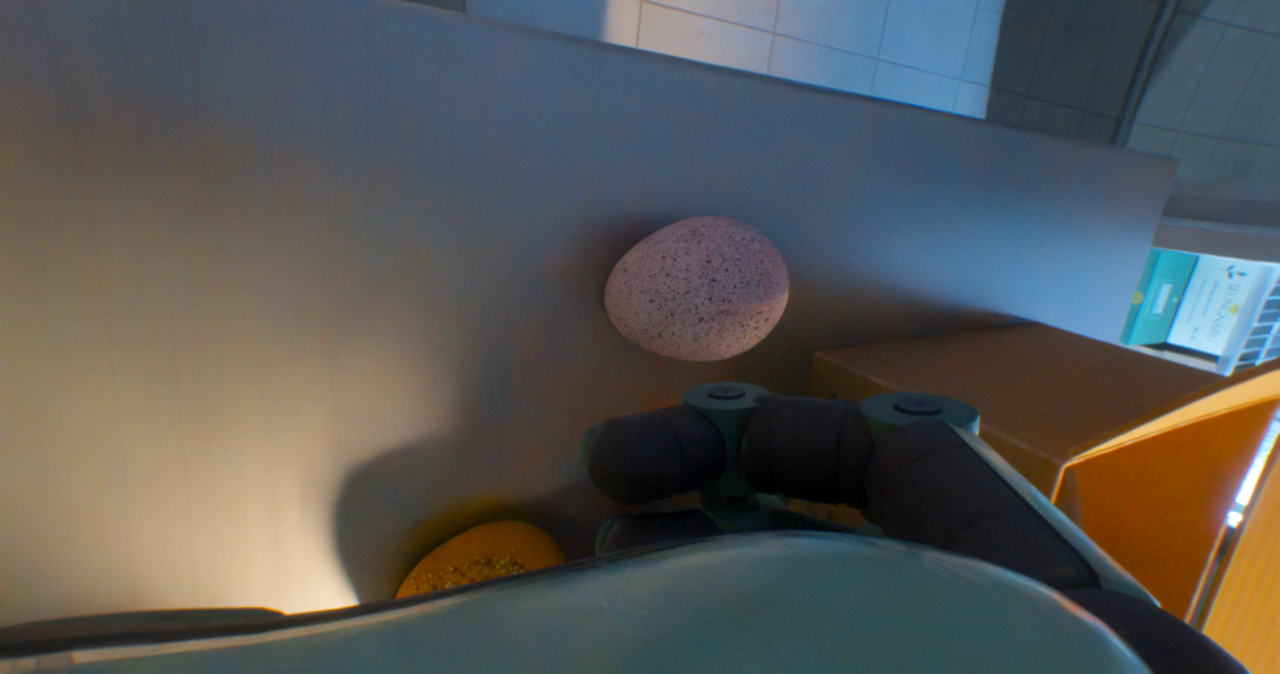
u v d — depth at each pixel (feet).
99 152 0.627
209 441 0.747
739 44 4.224
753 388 0.313
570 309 0.934
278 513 0.811
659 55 0.894
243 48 0.656
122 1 0.607
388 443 0.856
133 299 0.672
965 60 5.359
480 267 0.848
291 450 0.796
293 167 0.708
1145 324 5.390
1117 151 1.570
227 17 0.643
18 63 0.593
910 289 1.319
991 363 1.253
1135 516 1.462
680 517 0.292
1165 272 5.282
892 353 1.256
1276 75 8.127
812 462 0.272
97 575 0.734
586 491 1.049
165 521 0.749
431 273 0.818
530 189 0.851
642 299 0.829
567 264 0.910
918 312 1.356
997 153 1.331
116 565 0.739
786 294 0.904
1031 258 1.514
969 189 1.319
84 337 0.662
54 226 0.628
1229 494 1.329
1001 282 1.480
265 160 0.693
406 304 0.814
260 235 0.712
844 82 4.770
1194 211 6.348
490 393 0.909
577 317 0.943
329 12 0.683
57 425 0.675
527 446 0.966
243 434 0.763
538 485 0.997
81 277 0.647
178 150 0.654
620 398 1.027
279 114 0.687
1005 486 0.198
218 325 0.717
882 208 1.205
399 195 0.772
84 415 0.682
